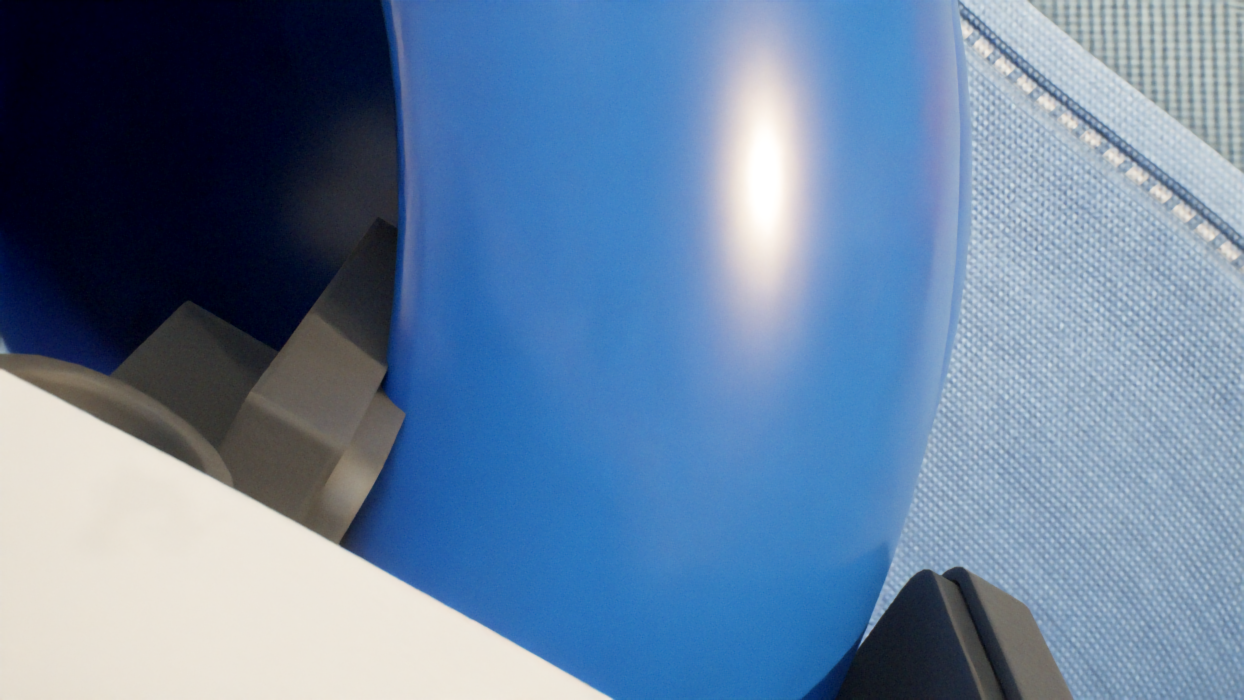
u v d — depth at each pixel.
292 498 0.078
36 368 0.074
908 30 0.099
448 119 0.087
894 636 0.117
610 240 0.087
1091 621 0.236
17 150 0.228
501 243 0.087
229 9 0.251
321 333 0.088
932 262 0.103
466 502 0.089
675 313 0.089
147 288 0.256
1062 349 0.233
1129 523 0.233
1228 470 0.229
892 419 0.101
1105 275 0.231
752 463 0.092
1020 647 0.109
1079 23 0.232
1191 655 0.233
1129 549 0.233
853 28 0.094
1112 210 0.230
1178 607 0.232
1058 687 0.106
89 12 0.233
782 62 0.090
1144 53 0.230
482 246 0.087
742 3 0.089
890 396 0.100
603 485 0.089
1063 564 0.236
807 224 0.092
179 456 0.075
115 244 0.251
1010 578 0.238
